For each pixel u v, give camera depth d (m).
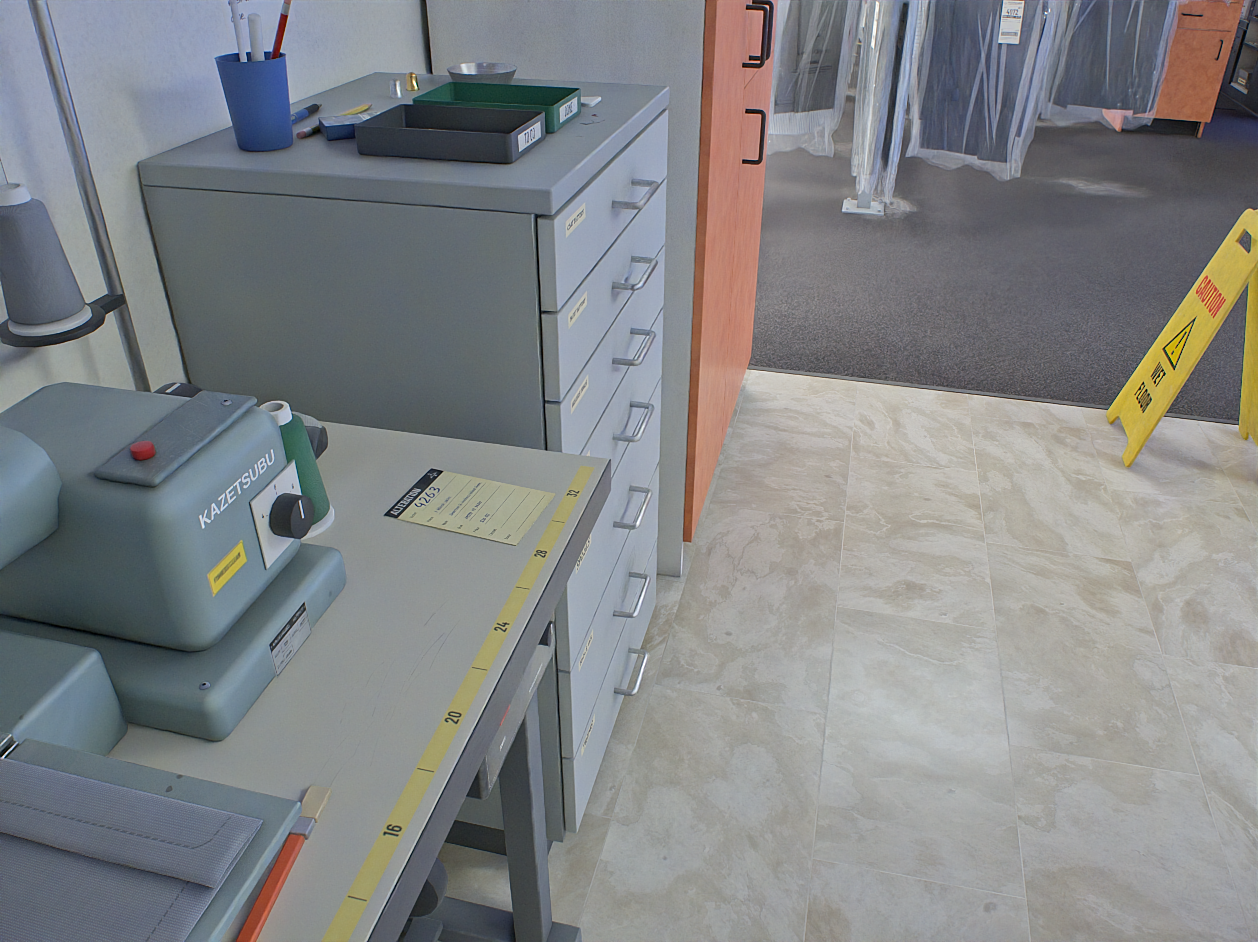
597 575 1.285
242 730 0.639
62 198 0.892
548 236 0.912
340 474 0.913
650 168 1.277
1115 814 1.502
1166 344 2.413
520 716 0.880
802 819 1.495
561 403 1.011
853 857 1.436
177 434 0.623
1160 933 1.327
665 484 1.897
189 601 0.610
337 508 0.864
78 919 0.407
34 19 0.737
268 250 0.985
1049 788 1.547
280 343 1.043
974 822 1.490
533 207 0.895
